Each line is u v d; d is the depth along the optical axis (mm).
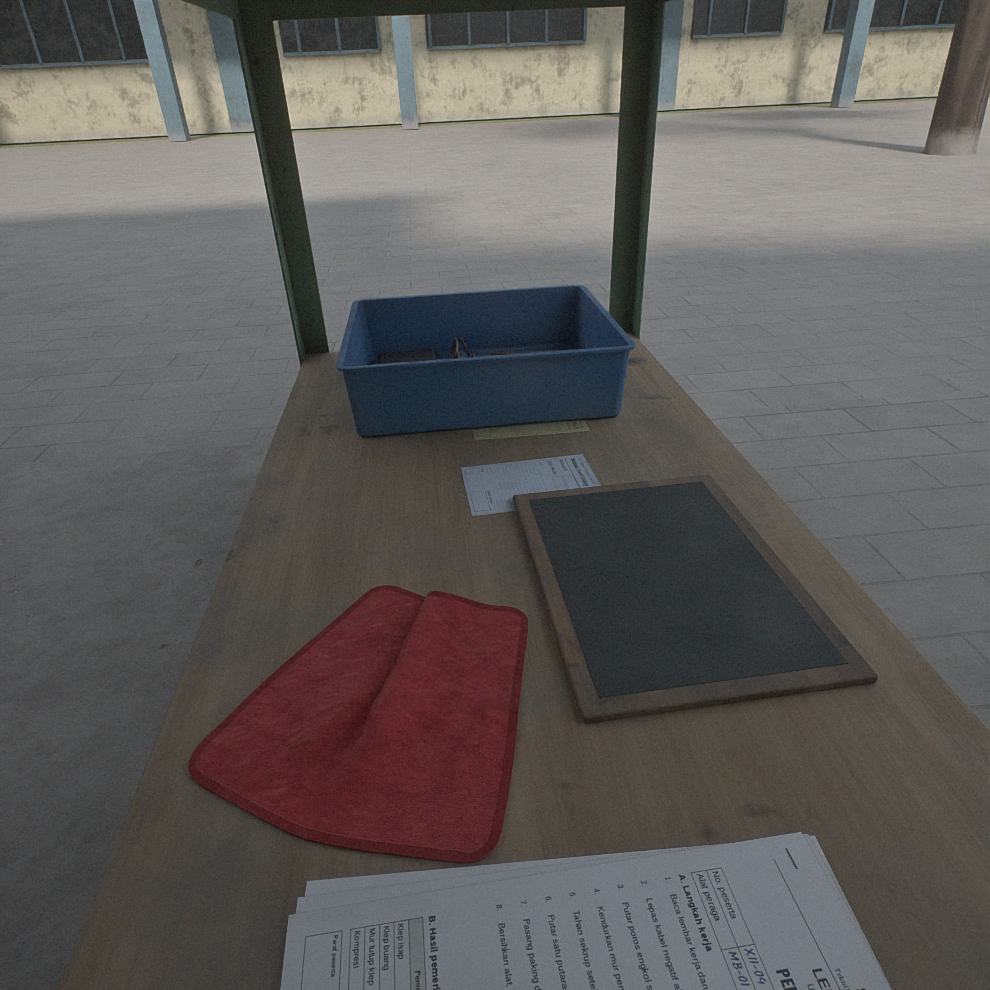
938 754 440
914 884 372
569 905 367
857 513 1048
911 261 2354
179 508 1123
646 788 428
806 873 377
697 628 537
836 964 338
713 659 508
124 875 394
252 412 1472
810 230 2865
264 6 908
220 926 367
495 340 1115
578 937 354
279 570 638
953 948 344
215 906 377
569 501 705
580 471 774
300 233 1059
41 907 576
